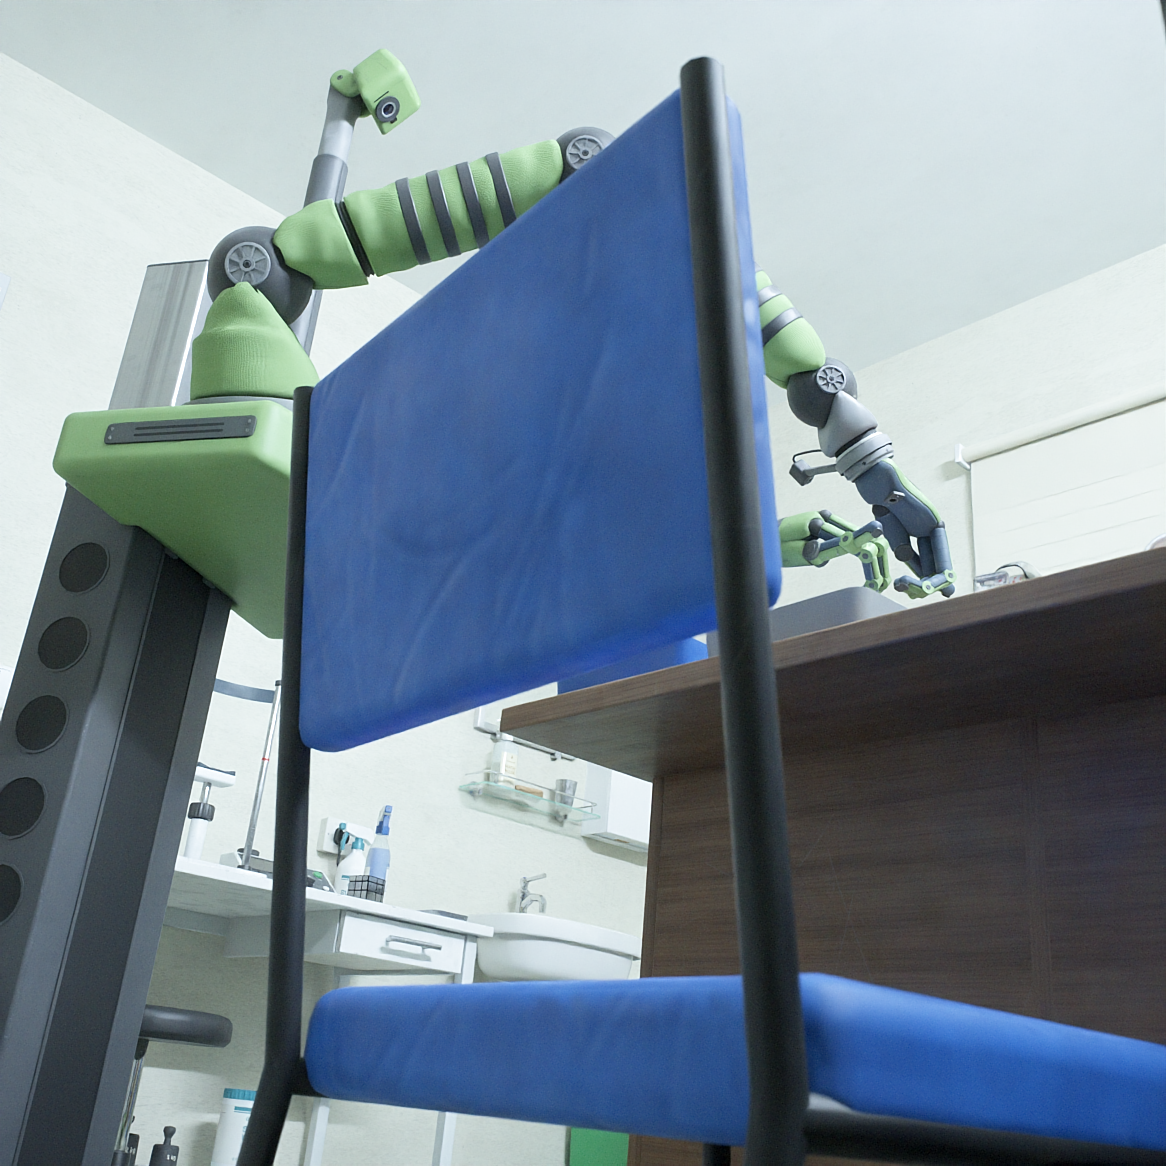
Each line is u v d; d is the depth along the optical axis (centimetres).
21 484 295.7
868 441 135.3
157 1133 281.2
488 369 70.7
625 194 62.8
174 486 138.8
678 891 125.9
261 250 140.1
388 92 184.3
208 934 300.2
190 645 160.7
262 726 323.2
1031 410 356.2
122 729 146.7
